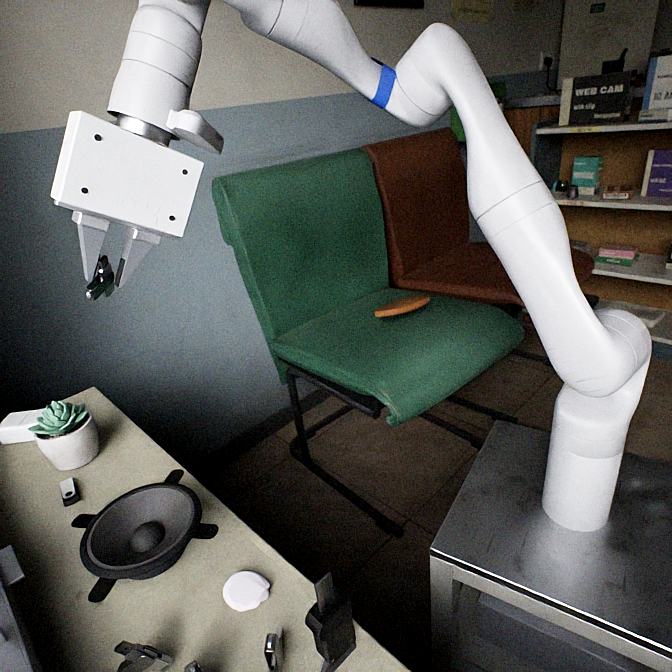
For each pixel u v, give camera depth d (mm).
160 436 1354
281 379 1404
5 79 908
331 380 1118
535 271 566
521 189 558
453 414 1641
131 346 1224
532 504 740
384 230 1483
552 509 703
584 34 2278
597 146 1876
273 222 1231
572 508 673
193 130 449
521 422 1561
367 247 1447
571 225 2067
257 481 1455
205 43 1154
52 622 492
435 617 762
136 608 495
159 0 481
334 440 1590
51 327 1078
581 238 2058
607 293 2072
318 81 1417
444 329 1155
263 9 486
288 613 472
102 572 482
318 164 1318
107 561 499
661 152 1627
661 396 1598
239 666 432
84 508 635
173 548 499
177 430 1390
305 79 1383
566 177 2003
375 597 1074
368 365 1054
